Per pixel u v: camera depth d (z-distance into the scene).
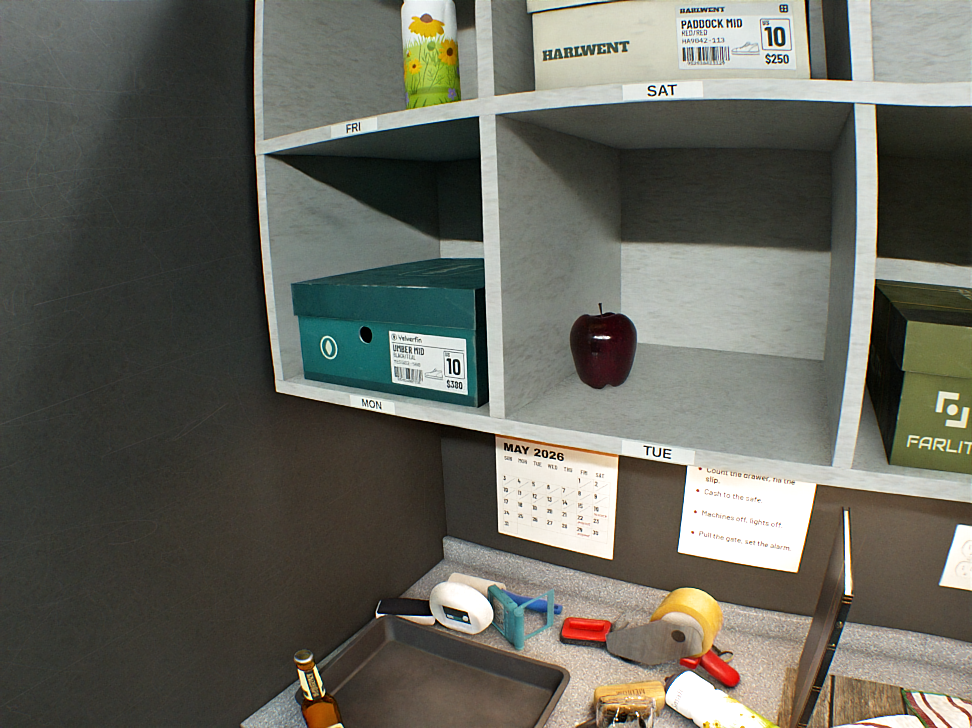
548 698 0.815
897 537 0.764
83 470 0.545
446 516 1.223
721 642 0.904
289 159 0.732
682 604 0.806
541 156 0.621
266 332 0.772
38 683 0.488
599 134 0.681
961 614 0.724
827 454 0.471
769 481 0.857
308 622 0.881
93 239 0.534
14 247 0.455
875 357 0.594
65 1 0.453
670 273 0.864
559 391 0.687
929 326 0.390
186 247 0.645
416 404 0.659
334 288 0.700
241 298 0.729
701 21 0.434
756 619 0.899
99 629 0.556
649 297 0.890
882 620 0.797
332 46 0.762
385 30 0.853
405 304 0.650
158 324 0.623
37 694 0.487
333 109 0.787
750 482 0.874
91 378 0.550
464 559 1.200
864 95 0.363
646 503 0.983
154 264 0.609
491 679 0.864
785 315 0.789
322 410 0.883
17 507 0.474
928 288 0.594
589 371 0.674
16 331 0.467
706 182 0.802
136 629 0.602
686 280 0.854
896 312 0.451
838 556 0.673
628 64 0.479
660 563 0.995
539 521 1.098
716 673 0.798
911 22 0.589
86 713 0.534
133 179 0.566
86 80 0.489
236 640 0.748
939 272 0.654
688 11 0.436
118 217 0.558
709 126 0.577
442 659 0.914
